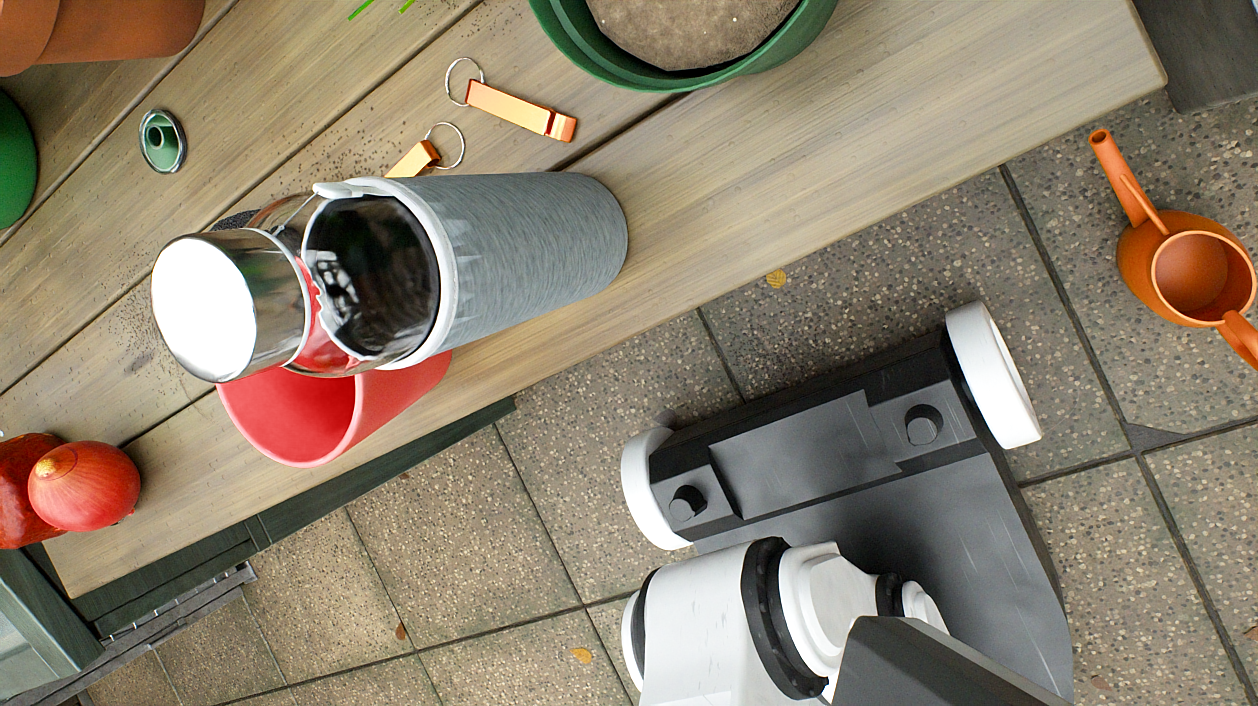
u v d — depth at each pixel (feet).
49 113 1.885
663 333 4.283
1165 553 3.466
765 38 0.906
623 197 1.294
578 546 4.847
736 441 3.552
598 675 5.007
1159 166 3.169
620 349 4.418
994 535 3.225
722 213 1.229
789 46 0.978
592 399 4.569
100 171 1.852
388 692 5.920
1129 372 3.374
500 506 5.044
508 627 5.263
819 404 3.352
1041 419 3.563
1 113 1.866
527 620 5.184
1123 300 3.325
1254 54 2.027
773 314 3.995
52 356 2.108
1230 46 2.160
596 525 4.754
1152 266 2.840
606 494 4.673
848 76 1.106
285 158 1.603
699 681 2.018
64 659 2.414
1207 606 3.455
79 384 2.082
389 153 1.478
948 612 3.379
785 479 3.491
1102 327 3.381
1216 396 3.257
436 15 1.369
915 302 3.687
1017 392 2.995
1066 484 3.578
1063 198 3.338
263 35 1.547
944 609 3.383
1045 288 3.440
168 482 2.008
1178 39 2.607
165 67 1.685
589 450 4.656
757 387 4.118
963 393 3.212
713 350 4.179
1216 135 3.069
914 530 3.364
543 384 4.693
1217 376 3.240
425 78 1.408
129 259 1.877
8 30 1.265
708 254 1.253
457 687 5.586
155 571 2.724
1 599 2.388
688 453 3.669
